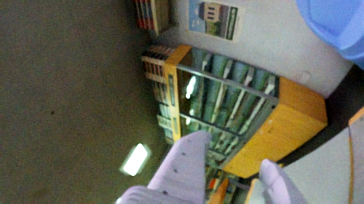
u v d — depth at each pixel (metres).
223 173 4.168
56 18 0.736
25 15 0.497
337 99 1.085
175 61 1.599
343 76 1.002
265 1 1.002
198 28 1.546
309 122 1.221
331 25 0.341
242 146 2.188
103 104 1.609
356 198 0.098
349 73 0.909
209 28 1.489
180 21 1.568
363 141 0.133
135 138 2.617
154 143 3.595
